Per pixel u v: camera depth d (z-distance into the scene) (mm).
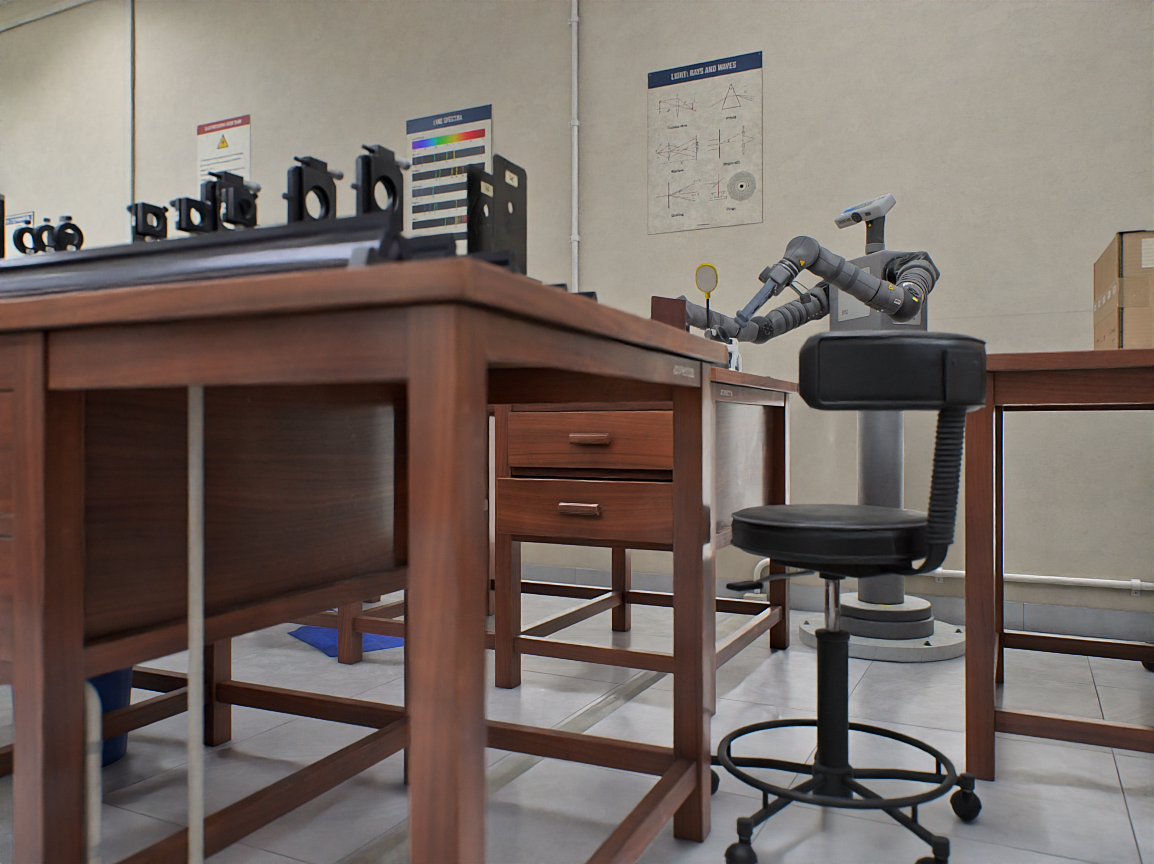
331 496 1599
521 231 1563
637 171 3903
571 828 1625
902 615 2886
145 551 1240
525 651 2483
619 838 1268
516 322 936
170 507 1278
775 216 3625
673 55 3827
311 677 2614
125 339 1012
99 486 1175
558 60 4082
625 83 3929
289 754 1996
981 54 3278
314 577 1557
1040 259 3189
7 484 1090
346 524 1637
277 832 1610
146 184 5362
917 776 1631
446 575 828
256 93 4948
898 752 2004
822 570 1558
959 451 1419
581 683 2550
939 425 1414
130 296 965
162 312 945
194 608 1177
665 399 1621
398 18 4500
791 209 3595
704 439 1576
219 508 1361
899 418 2984
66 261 1199
